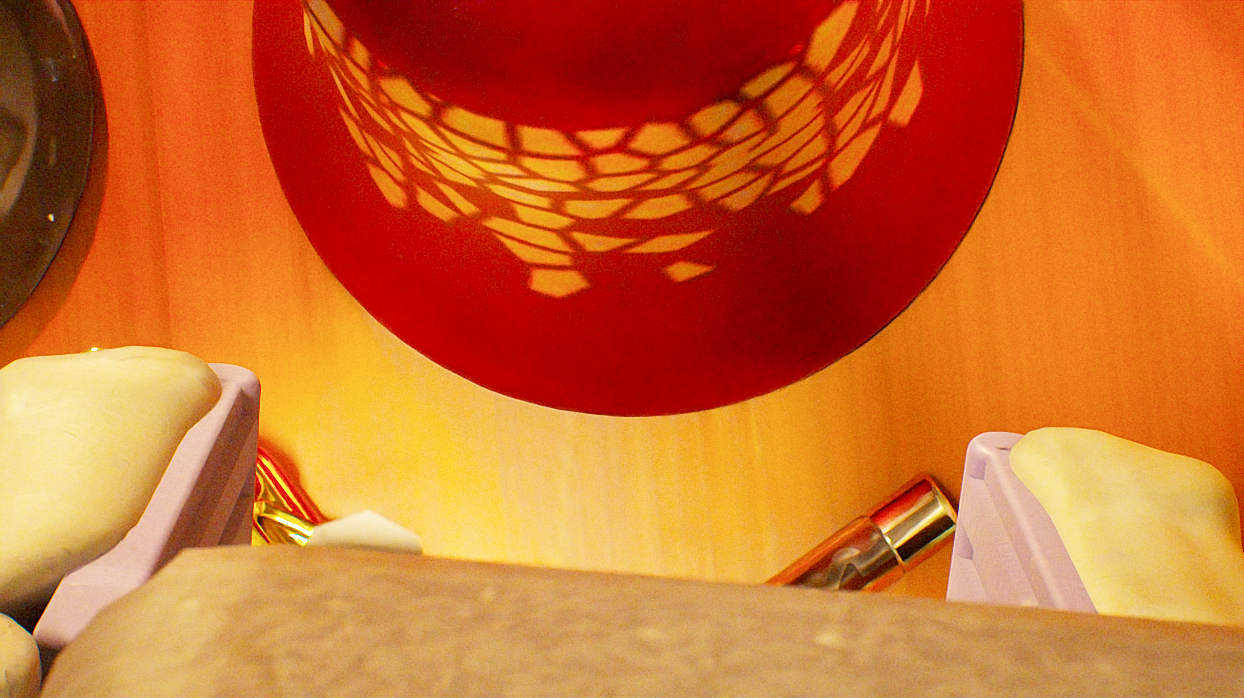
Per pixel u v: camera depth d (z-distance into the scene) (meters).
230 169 0.397
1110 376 0.387
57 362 0.138
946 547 0.386
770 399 0.389
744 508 0.388
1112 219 0.390
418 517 0.390
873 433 0.388
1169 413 0.386
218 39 0.399
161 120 0.399
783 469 0.388
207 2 0.400
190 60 0.399
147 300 0.396
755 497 0.388
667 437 0.390
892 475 0.387
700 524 0.388
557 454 0.390
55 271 0.397
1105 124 0.392
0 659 0.105
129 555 0.118
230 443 0.137
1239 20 0.392
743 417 0.389
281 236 0.396
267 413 0.393
